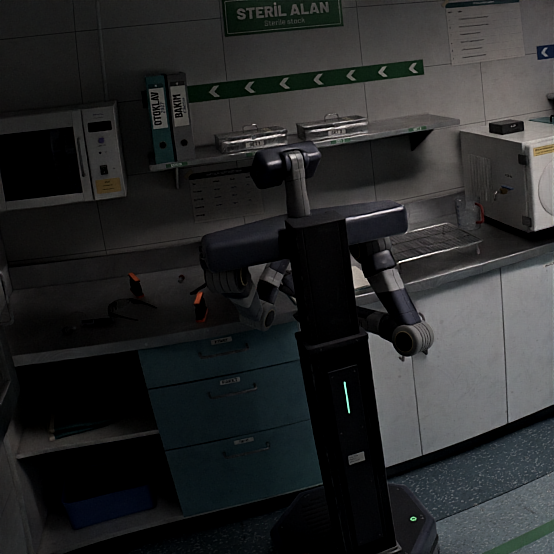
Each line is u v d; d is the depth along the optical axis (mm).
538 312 2376
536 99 3137
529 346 2361
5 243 2145
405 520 1632
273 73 2608
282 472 1943
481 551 1702
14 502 1567
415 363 2157
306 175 1671
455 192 2948
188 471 1809
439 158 2915
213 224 2496
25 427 1778
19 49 2192
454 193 2931
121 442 2130
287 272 1930
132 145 2371
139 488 1808
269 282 1805
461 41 2963
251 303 1670
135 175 2373
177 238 2434
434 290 2189
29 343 1678
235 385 1892
